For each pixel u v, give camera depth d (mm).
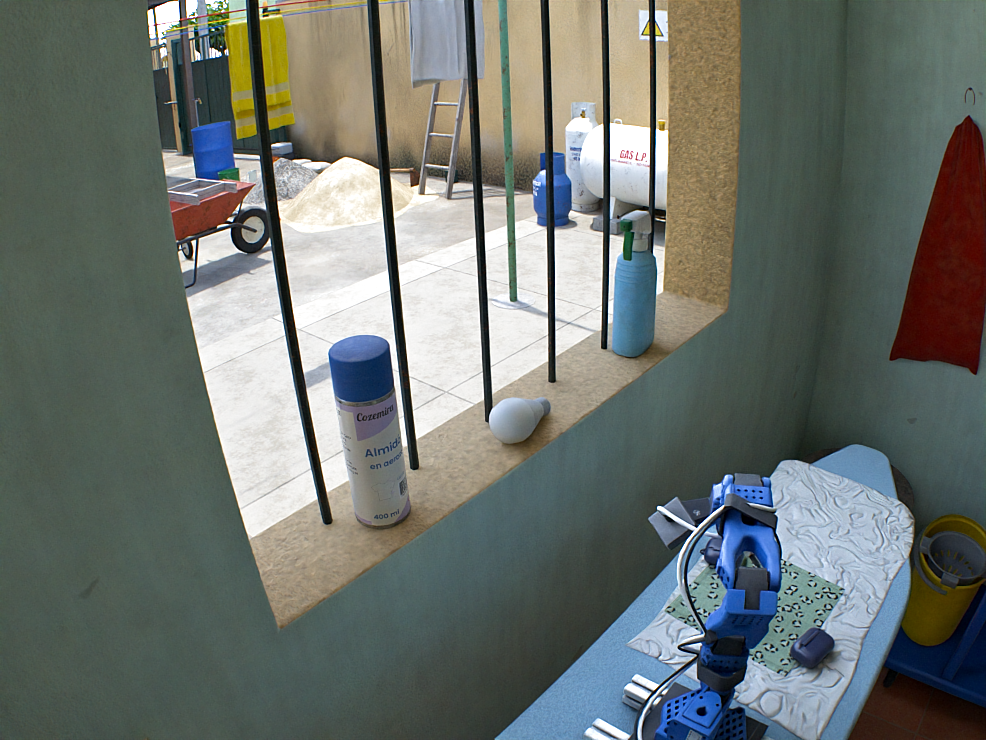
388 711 862
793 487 1187
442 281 4596
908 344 1754
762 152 1252
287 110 3254
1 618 429
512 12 5848
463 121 6794
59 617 474
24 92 348
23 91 347
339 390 734
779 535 1082
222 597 607
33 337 410
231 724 654
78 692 499
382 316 4148
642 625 945
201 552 576
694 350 1240
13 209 371
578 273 4631
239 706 657
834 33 1464
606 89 979
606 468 1108
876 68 1542
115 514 499
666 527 786
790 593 966
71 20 353
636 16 5099
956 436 1781
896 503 1116
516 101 6269
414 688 891
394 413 764
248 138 9330
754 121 1187
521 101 6232
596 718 813
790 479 1206
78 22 357
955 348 1652
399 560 789
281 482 2764
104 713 525
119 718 539
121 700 538
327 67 7804
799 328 1761
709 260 1302
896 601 920
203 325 4202
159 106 11306
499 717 1111
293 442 3016
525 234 5411
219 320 4253
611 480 1135
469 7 735
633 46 5247
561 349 3678
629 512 1231
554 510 1022
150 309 479
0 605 427
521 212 5967
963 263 1553
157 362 497
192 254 5402
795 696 803
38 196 383
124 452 494
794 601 951
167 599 558
